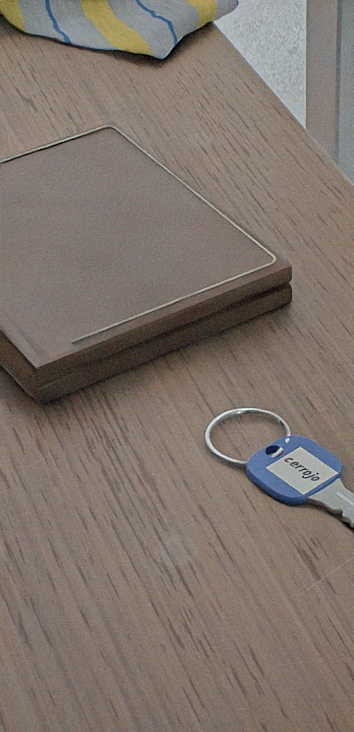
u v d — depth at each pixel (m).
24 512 0.468
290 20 1.541
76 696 0.415
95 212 0.552
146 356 0.513
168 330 0.513
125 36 0.675
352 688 0.414
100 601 0.440
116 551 0.454
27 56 0.675
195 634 0.430
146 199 0.557
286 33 1.548
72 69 0.665
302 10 1.539
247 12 1.521
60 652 0.427
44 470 0.481
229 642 0.427
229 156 0.610
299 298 0.540
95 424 0.496
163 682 0.418
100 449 0.487
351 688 0.414
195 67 0.662
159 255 0.532
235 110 0.635
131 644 0.428
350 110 0.769
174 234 0.541
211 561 0.450
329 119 0.777
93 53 0.675
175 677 0.419
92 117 0.635
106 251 0.534
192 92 0.647
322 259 0.557
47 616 0.437
